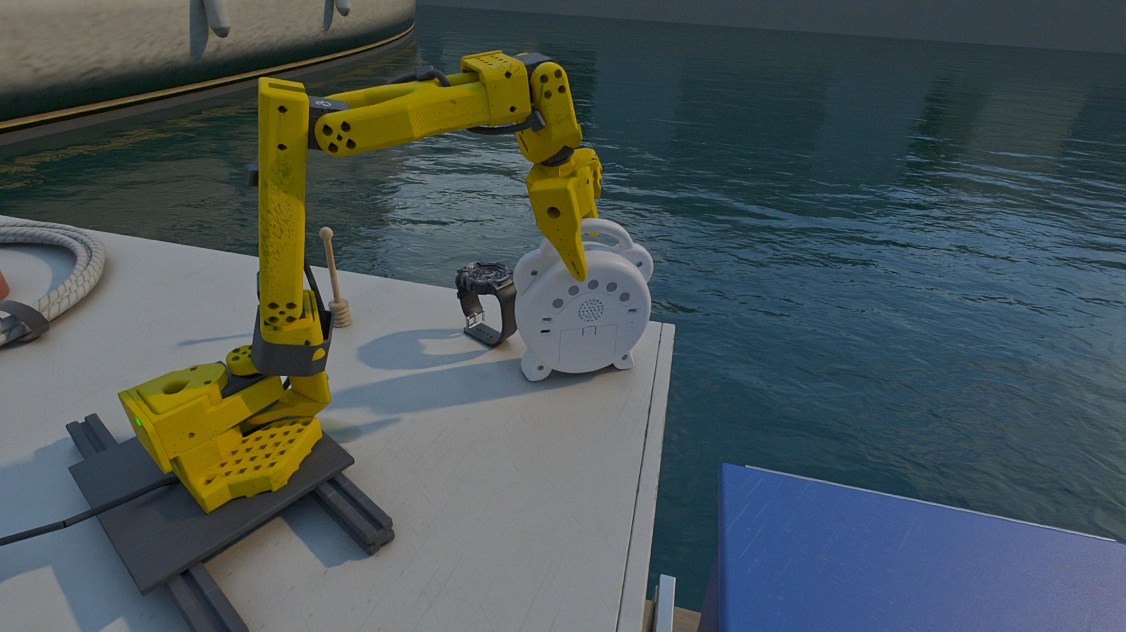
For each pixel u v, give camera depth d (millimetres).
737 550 524
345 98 353
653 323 634
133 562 332
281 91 310
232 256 724
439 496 416
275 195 321
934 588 501
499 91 348
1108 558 536
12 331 540
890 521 561
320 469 398
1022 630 472
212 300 631
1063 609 489
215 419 365
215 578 354
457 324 613
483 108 349
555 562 374
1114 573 522
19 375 508
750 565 512
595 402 514
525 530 394
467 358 561
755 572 506
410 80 373
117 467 392
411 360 554
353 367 541
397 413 489
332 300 594
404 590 353
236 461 381
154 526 353
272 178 318
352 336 585
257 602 342
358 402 499
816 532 545
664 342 602
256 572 358
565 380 539
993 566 523
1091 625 478
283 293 347
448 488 422
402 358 556
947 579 509
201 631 306
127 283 654
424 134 341
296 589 350
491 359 562
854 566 516
